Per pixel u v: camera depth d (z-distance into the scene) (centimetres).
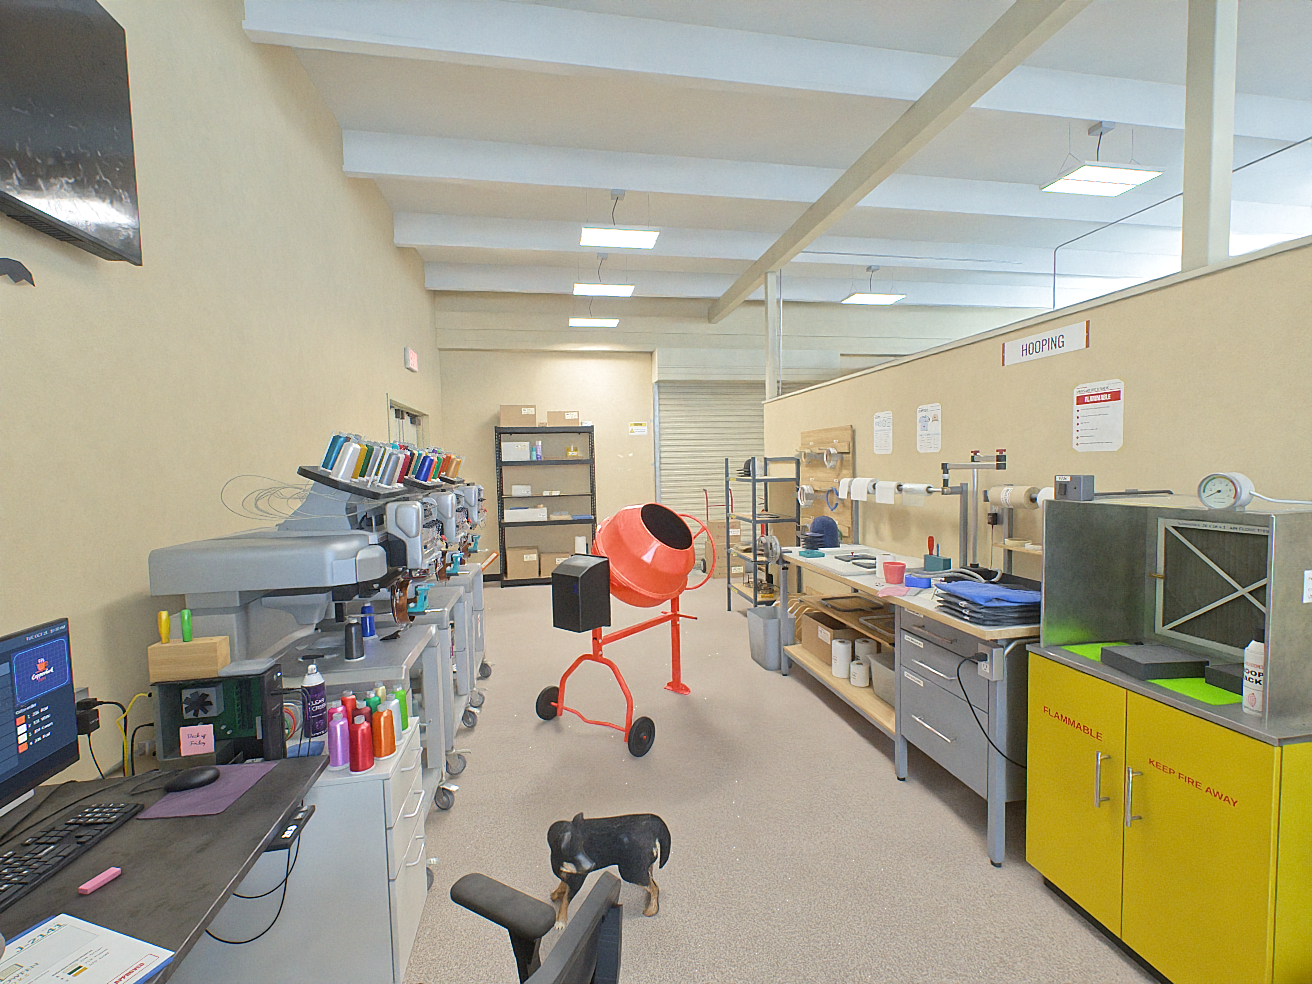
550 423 726.3
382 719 164.4
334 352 371.4
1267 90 381.2
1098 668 173.5
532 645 483.7
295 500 307.5
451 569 301.1
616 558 318.9
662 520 362.2
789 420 527.2
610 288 564.7
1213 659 178.7
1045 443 255.6
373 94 363.9
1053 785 188.9
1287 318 170.8
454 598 305.3
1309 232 562.8
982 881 203.5
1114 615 198.9
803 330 805.3
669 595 329.8
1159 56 346.0
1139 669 163.9
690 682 394.1
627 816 197.9
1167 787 153.4
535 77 351.6
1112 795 168.8
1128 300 217.1
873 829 233.4
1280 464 173.6
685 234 582.1
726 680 396.2
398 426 570.8
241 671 152.1
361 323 427.8
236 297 255.7
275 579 180.4
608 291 574.4
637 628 345.0
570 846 175.7
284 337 301.2
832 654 343.0
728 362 760.3
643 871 191.4
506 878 210.5
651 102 378.6
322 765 147.5
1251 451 180.6
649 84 360.5
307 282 332.8
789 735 314.8
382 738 164.4
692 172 448.2
